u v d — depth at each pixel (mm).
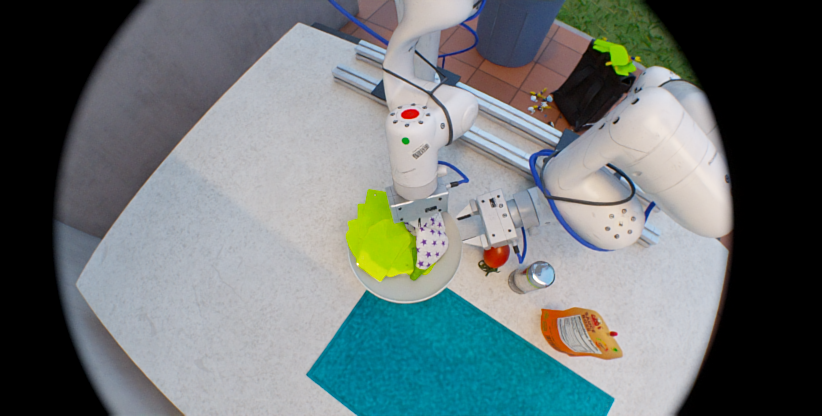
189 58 1244
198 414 587
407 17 335
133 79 1072
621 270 656
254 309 656
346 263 683
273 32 1560
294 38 917
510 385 589
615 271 656
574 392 577
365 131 792
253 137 799
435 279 628
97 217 1236
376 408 584
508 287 655
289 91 845
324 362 615
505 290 653
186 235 717
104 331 769
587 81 1473
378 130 792
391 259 622
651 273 651
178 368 618
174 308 661
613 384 580
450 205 719
